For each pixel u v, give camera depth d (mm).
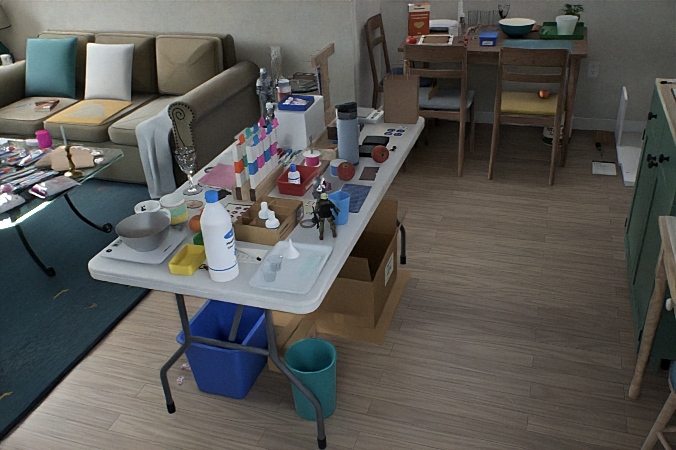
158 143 3839
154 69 4432
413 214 3636
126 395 2463
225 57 4345
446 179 4021
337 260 1877
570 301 2849
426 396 2380
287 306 1719
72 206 3530
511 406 2316
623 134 4487
